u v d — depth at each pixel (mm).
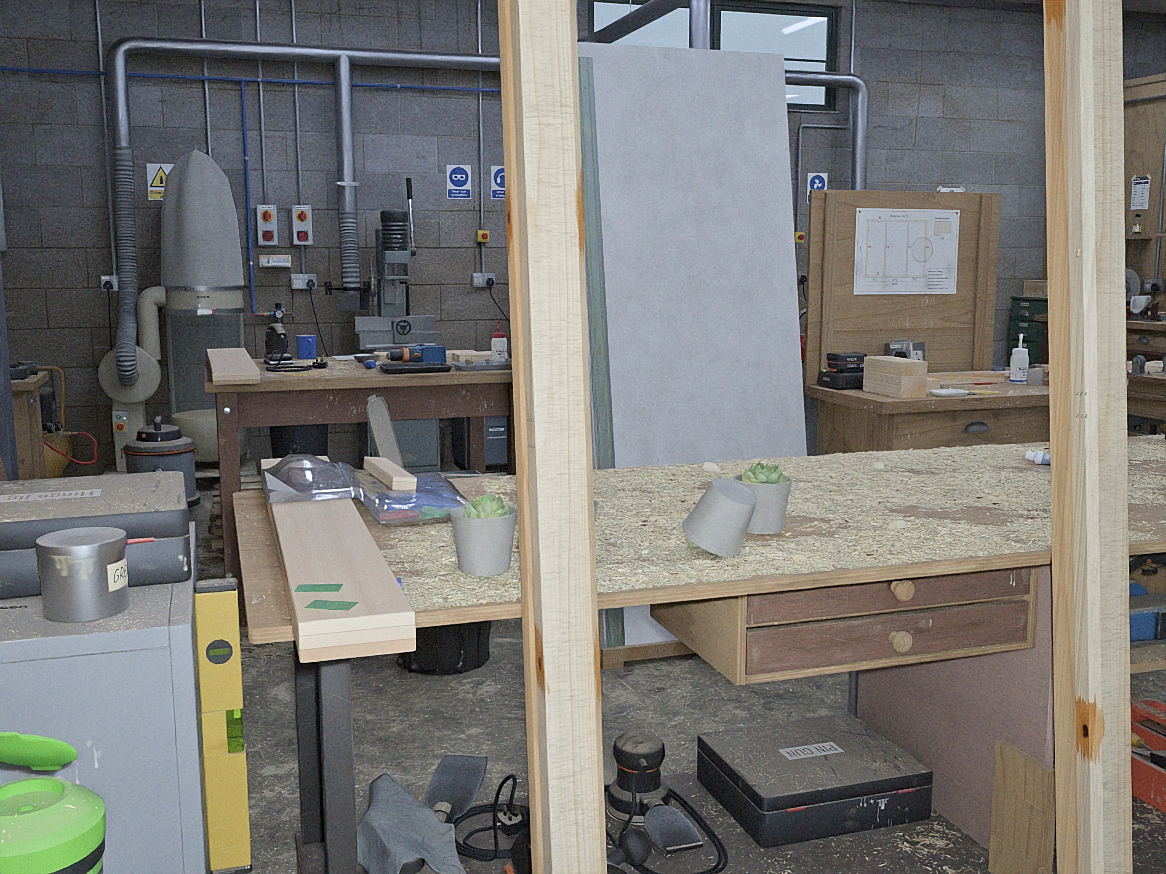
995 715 2020
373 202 6931
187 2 6453
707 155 3815
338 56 6577
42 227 6396
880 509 1901
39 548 1257
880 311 4057
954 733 2137
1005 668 1988
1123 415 1546
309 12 6659
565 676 1317
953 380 4018
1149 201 7500
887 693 2348
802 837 2085
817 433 4047
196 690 1320
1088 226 1524
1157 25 8486
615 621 3663
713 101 3827
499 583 1474
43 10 6239
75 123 6369
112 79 6239
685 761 2975
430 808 1880
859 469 2250
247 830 1508
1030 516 1850
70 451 6236
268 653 3790
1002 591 1868
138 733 1258
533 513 1320
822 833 2097
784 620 1749
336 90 6623
